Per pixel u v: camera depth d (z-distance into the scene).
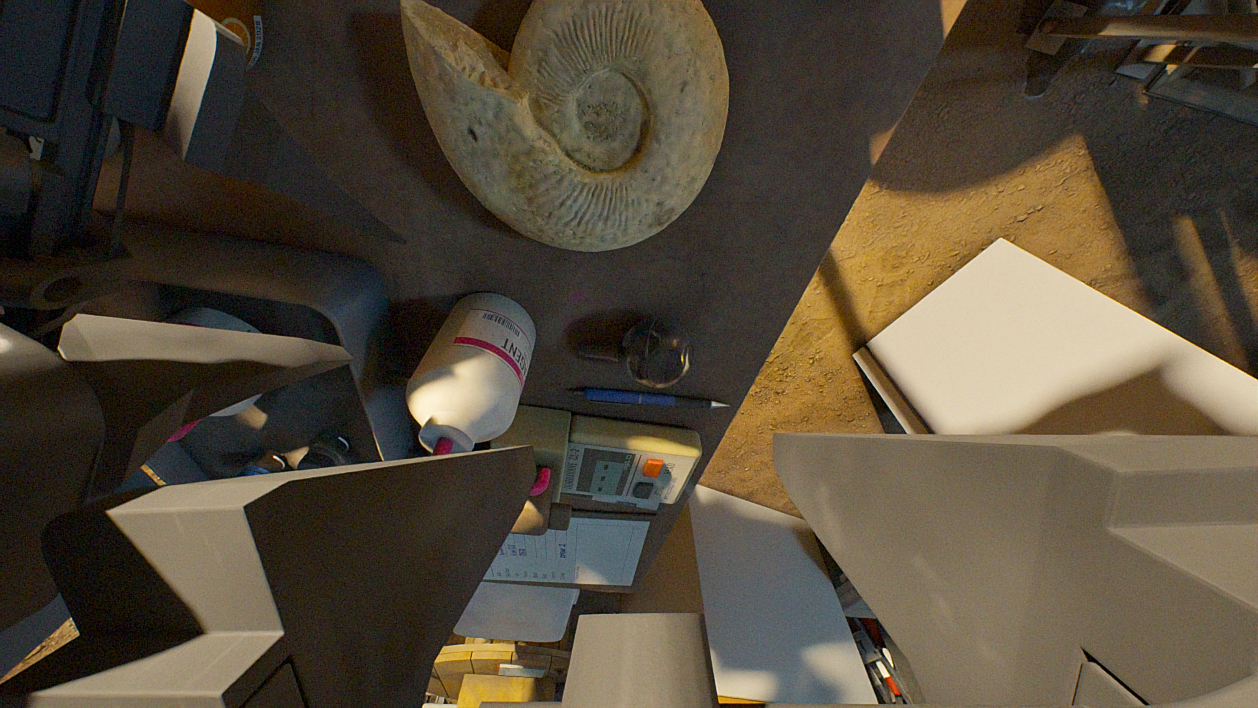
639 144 0.197
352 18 0.190
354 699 0.059
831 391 1.402
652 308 0.297
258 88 0.209
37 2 0.079
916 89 0.208
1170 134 0.874
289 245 0.266
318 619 0.053
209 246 0.245
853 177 0.236
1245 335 1.232
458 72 0.164
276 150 0.109
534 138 0.179
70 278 0.089
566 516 0.328
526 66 0.174
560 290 0.288
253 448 0.352
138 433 0.110
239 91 0.087
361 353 0.263
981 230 1.019
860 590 0.079
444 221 0.255
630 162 0.201
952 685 0.059
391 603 0.066
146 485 0.340
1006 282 0.961
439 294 0.290
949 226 1.012
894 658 2.248
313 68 0.203
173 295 0.249
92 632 0.051
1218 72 0.798
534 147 0.181
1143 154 0.900
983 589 0.053
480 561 0.091
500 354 0.247
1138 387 0.707
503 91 0.168
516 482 0.108
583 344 0.320
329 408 0.317
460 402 0.223
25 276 0.080
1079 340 0.802
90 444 0.051
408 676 0.069
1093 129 0.869
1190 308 1.169
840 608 1.701
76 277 0.089
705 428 0.388
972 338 0.978
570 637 3.135
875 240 1.038
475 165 0.192
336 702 0.055
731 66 0.202
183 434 0.237
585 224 0.215
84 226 0.098
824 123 0.218
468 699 1.243
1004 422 0.857
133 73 0.085
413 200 0.246
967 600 0.055
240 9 0.169
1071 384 0.786
